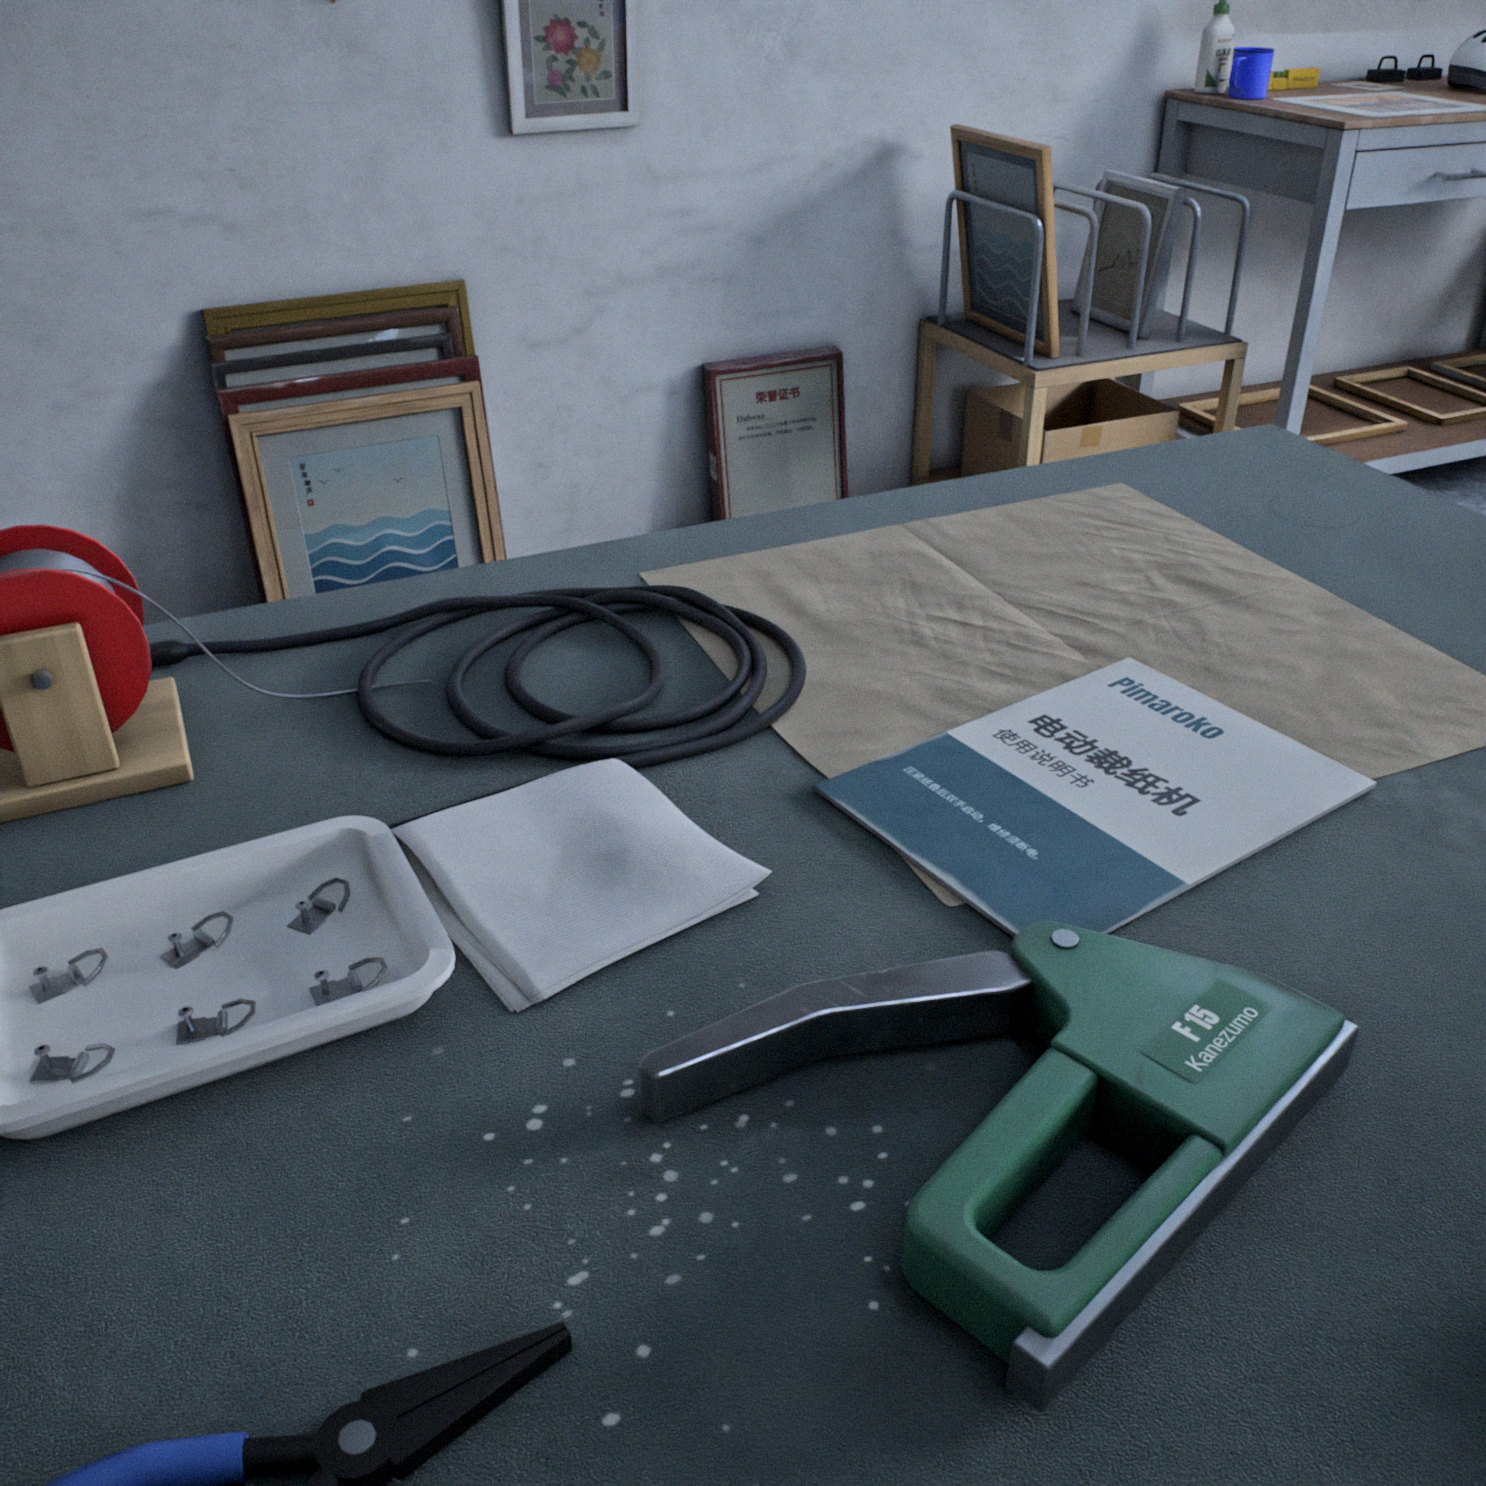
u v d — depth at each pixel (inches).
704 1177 17.38
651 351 107.95
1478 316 143.64
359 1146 17.83
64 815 24.32
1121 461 39.03
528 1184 17.30
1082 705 27.06
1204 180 121.43
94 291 89.86
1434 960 20.77
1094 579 32.27
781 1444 14.34
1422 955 20.87
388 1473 13.91
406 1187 17.26
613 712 26.31
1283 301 131.75
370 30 89.21
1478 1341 15.24
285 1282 16.06
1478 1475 13.91
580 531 112.89
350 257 95.48
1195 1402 14.68
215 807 24.51
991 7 105.75
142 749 25.30
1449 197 106.77
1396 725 26.57
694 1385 14.93
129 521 97.80
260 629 30.45
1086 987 18.60
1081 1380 14.93
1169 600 31.29
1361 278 134.43
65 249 88.00
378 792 24.89
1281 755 25.46
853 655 29.14
